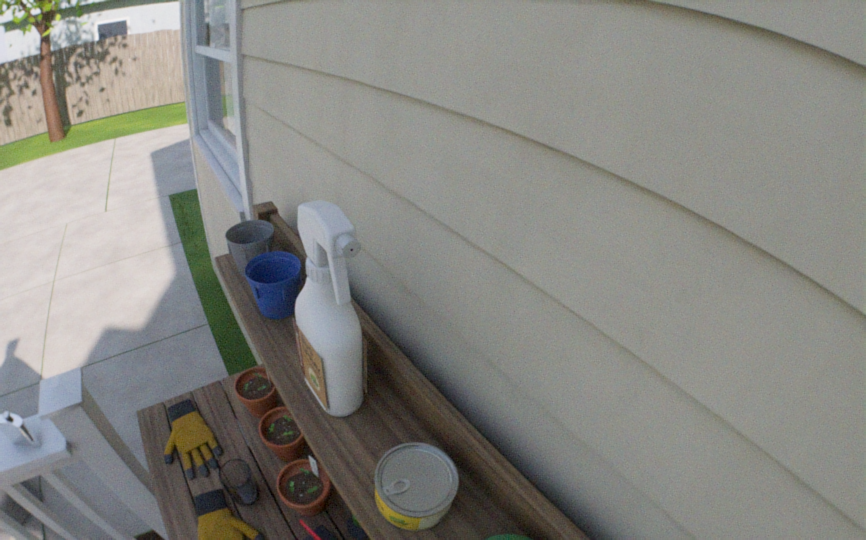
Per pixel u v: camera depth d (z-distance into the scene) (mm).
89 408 670
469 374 451
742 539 210
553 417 361
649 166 222
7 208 3178
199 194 2308
